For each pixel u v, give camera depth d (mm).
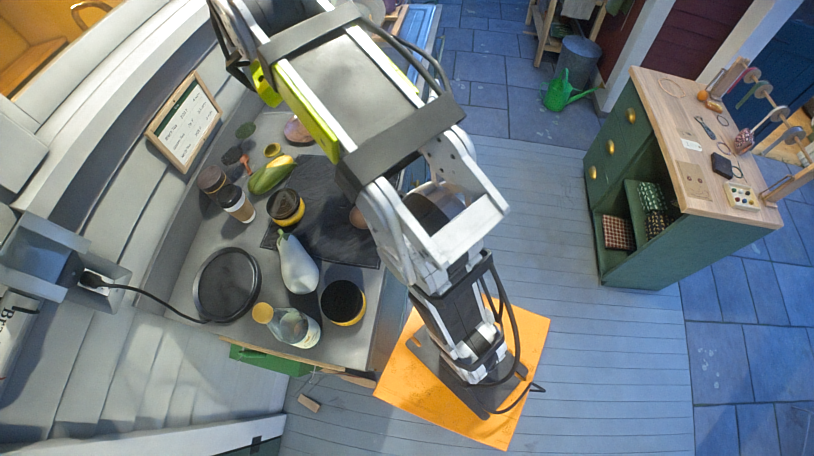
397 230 196
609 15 1839
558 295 1506
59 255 383
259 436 1041
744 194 815
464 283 273
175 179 647
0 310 266
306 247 685
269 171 724
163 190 616
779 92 1332
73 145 359
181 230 662
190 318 574
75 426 398
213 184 660
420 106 199
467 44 2561
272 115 903
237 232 712
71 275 377
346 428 1265
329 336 594
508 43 2567
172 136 600
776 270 1462
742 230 841
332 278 650
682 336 1349
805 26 961
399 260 236
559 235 1659
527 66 2388
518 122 2066
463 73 2345
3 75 1540
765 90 797
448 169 222
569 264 1579
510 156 1925
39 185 320
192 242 706
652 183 1230
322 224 696
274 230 709
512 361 540
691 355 1298
